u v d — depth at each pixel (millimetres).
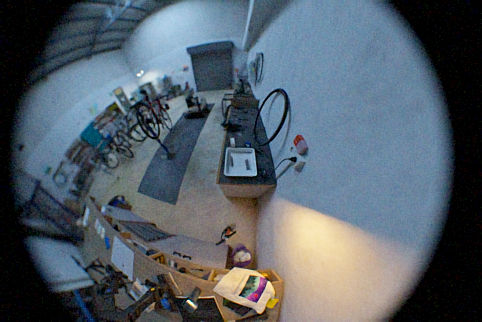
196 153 2131
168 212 1362
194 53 3027
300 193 470
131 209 1272
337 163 235
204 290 248
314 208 330
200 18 1456
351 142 169
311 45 189
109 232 316
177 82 4634
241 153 1043
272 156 1017
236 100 1660
